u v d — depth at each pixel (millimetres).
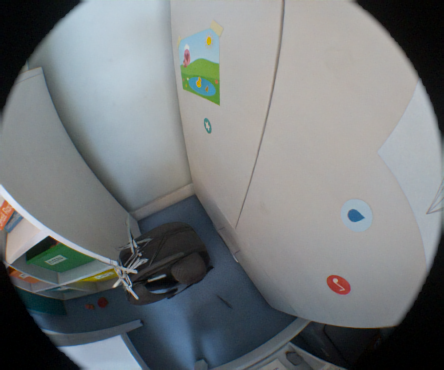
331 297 146
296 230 197
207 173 486
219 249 699
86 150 365
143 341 351
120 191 584
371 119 58
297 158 150
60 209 184
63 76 151
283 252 253
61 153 228
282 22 69
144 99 384
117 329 250
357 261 100
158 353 318
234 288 575
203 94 274
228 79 186
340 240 123
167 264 265
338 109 82
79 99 241
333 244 135
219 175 395
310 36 59
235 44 132
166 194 785
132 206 695
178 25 199
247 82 159
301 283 224
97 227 326
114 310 431
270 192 224
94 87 252
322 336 233
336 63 59
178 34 223
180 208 840
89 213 311
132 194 641
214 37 150
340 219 119
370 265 81
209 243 718
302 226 182
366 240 88
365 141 71
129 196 638
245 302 529
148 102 400
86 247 230
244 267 602
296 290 250
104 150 415
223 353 352
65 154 249
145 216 791
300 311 258
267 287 423
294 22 59
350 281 110
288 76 107
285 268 266
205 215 816
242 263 588
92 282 464
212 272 625
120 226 505
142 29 201
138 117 417
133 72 296
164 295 266
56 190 185
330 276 146
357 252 100
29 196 92
